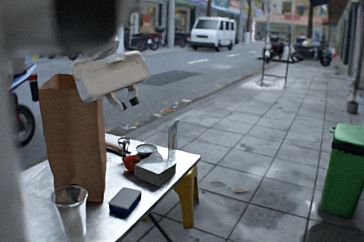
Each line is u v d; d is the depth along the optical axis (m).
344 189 1.535
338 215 1.595
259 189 1.937
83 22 0.153
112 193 0.874
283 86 5.770
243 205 1.753
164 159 1.019
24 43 0.156
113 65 0.613
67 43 0.164
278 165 2.301
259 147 2.657
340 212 1.583
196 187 1.765
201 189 1.935
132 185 0.928
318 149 2.638
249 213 1.668
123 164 1.068
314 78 7.261
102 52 0.605
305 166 2.286
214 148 2.603
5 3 0.131
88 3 0.146
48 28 0.152
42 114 0.701
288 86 5.812
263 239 1.436
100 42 0.176
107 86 0.580
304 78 7.099
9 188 0.108
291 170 2.217
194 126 3.159
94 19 0.155
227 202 1.784
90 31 0.161
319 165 2.303
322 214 1.634
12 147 0.117
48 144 0.734
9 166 0.110
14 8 0.135
